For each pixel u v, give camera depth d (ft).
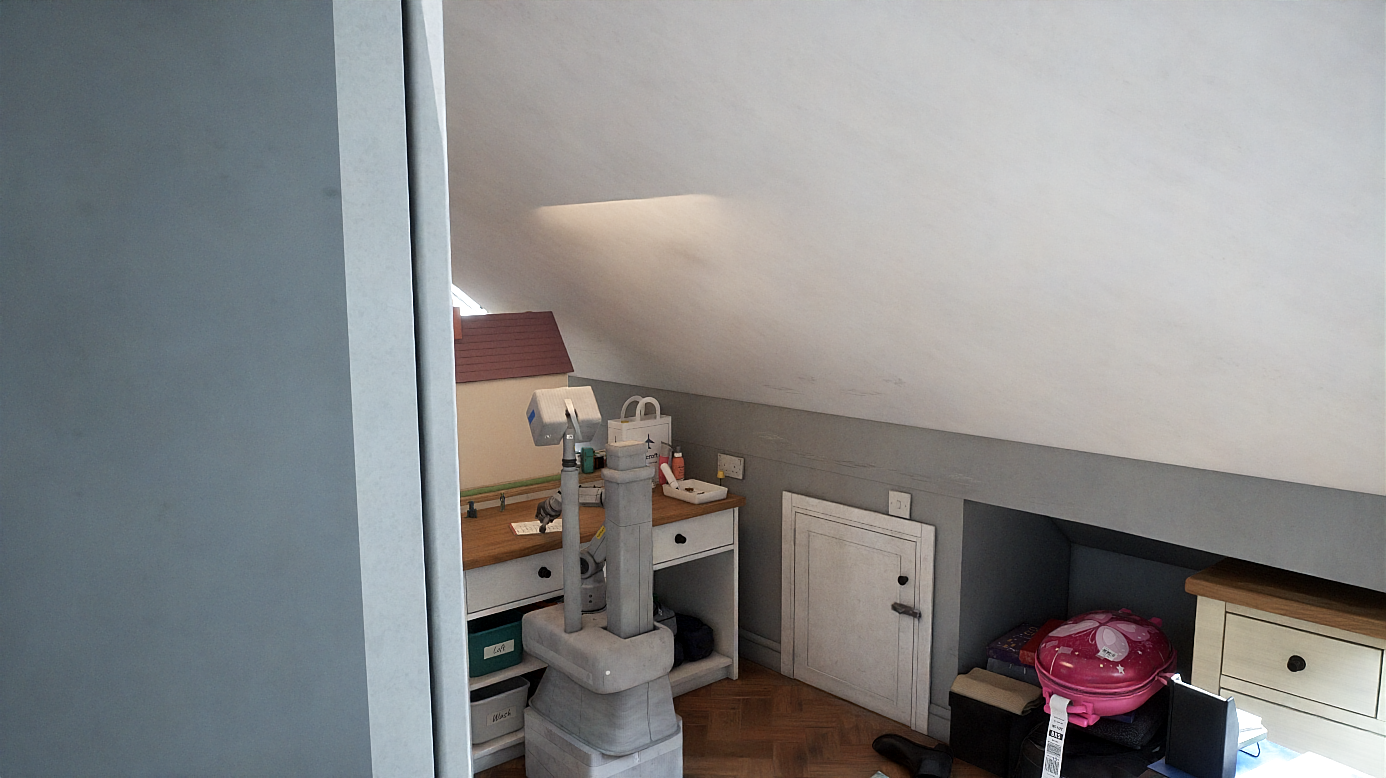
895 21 5.685
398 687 1.750
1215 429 7.958
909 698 11.299
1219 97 5.055
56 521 1.063
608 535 9.424
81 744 1.100
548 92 8.303
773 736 11.176
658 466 13.120
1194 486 8.710
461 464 11.851
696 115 7.545
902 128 6.509
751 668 13.053
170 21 1.089
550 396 9.235
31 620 1.056
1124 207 6.148
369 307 1.648
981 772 10.338
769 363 11.369
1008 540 11.275
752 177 7.954
